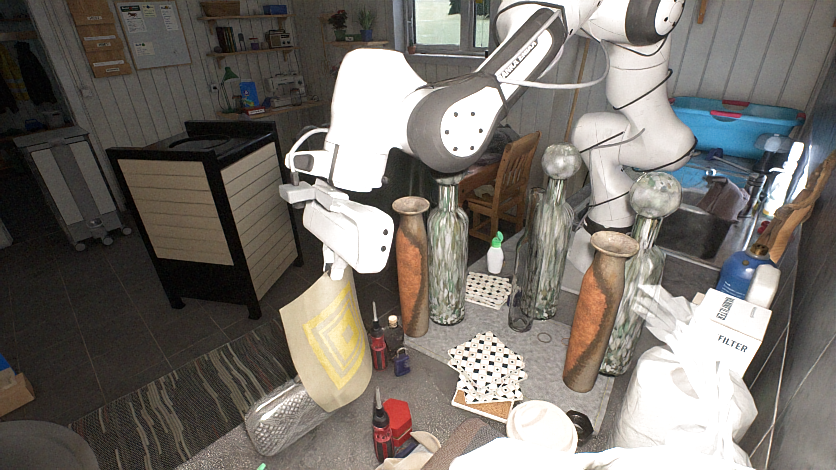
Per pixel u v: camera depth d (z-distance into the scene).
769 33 1.753
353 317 0.632
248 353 2.025
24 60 4.760
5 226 3.464
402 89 0.507
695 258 1.048
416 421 0.650
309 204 0.603
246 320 2.262
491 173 2.436
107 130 3.388
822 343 0.335
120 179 1.947
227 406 1.742
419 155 0.462
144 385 1.857
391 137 0.526
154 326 2.231
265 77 4.263
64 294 2.521
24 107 4.977
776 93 1.816
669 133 0.760
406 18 3.338
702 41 1.942
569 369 0.676
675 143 0.760
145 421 1.676
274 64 4.287
